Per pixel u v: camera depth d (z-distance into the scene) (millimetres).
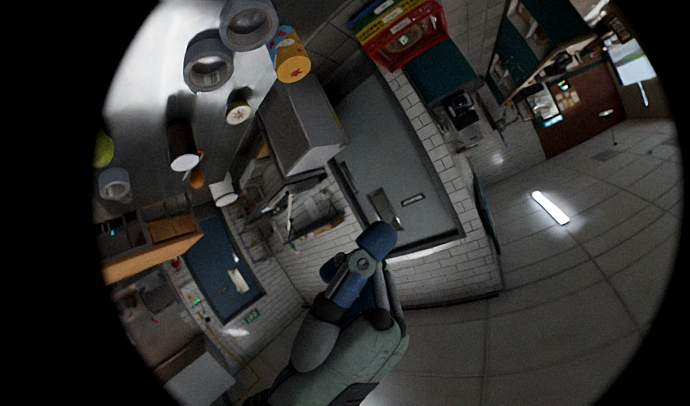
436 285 1880
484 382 790
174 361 810
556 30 945
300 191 1928
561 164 3280
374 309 77
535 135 4064
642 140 1408
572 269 1167
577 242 1371
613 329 447
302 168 1541
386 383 1133
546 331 867
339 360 59
